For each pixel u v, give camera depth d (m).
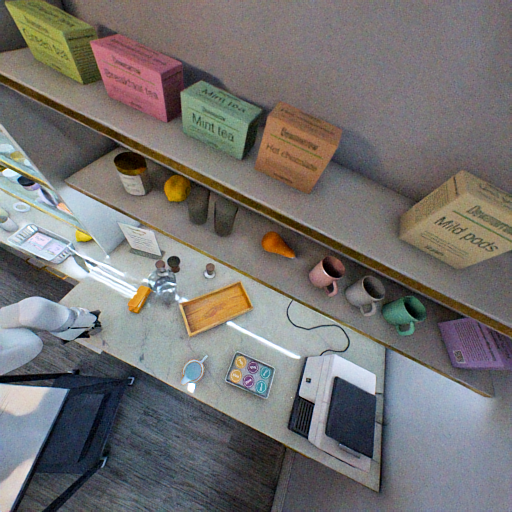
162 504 1.209
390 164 0.436
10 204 1.121
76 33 0.353
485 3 0.257
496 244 0.325
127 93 0.381
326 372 0.721
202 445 1.374
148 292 0.914
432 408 0.750
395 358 0.997
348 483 0.916
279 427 0.789
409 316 0.553
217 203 0.697
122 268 0.946
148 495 1.213
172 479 1.267
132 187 0.603
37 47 0.381
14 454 0.622
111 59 0.342
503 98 0.308
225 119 0.346
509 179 0.378
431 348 0.612
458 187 0.313
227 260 0.599
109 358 1.488
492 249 0.333
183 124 0.384
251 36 0.367
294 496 1.190
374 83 0.351
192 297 0.955
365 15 0.300
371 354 1.021
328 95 0.388
